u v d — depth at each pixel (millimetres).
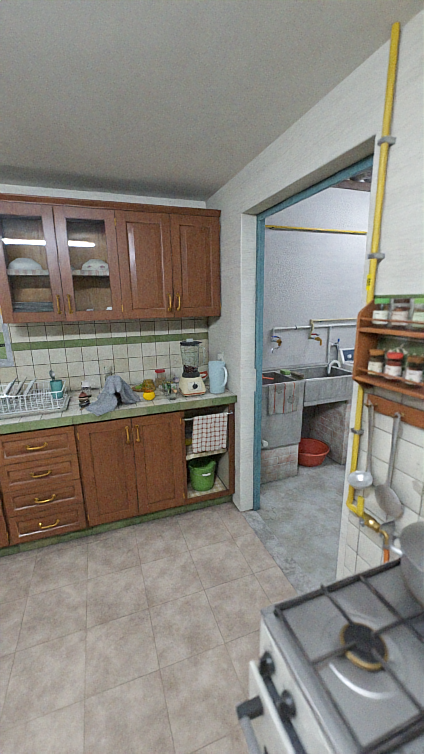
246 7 825
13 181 1982
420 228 905
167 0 802
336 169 1288
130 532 2224
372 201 1046
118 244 2025
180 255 2171
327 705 564
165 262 2146
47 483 1959
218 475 2682
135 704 1277
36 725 1219
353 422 1224
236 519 2335
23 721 1232
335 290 3224
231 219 2061
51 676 1378
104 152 1617
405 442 1008
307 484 2756
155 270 2137
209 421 2202
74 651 1475
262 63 1023
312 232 2997
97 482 2072
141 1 803
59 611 1666
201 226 2179
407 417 977
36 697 1306
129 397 2120
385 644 641
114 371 2508
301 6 825
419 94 871
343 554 1355
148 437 2119
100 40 921
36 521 1990
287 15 851
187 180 2019
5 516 1937
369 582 804
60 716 1245
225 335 2351
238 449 2332
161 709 1260
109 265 2034
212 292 2303
